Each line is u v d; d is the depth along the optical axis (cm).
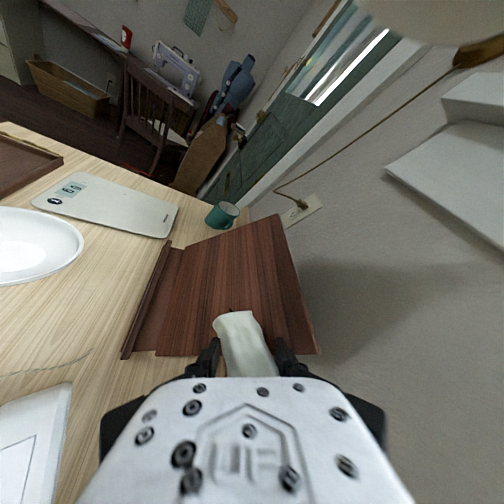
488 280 16.1
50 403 15.3
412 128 28.2
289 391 8.4
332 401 7.9
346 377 21.6
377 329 21.1
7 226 24.5
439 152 22.1
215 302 26.0
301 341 17.3
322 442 6.1
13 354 19.6
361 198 30.3
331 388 8.7
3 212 23.2
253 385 8.7
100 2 135.3
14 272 22.9
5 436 13.3
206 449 5.8
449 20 7.7
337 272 28.2
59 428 14.8
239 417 7.0
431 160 22.5
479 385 14.3
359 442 6.2
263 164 70.3
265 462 5.4
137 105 191.3
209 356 12.9
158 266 33.0
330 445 6.0
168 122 130.5
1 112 123.7
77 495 16.8
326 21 82.3
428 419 15.6
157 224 40.4
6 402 17.6
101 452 7.1
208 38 154.1
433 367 16.6
